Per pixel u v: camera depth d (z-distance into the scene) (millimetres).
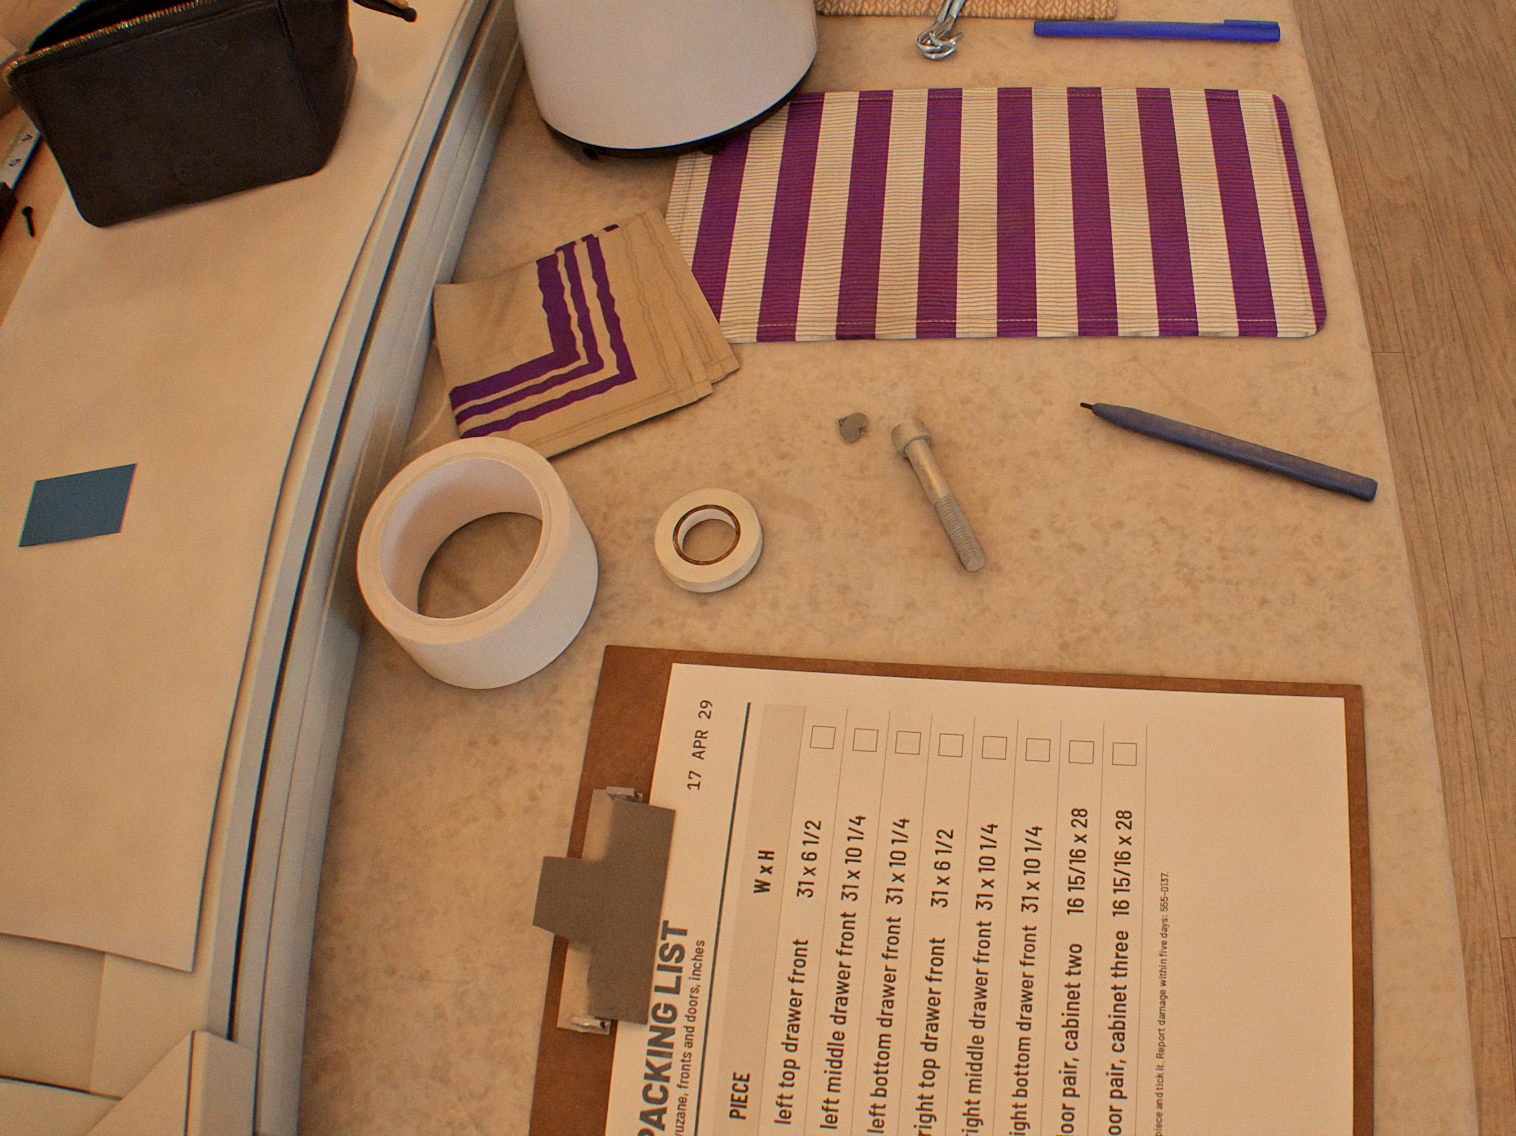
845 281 654
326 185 583
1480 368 1587
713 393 625
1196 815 524
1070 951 497
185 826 423
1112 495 600
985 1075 473
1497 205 1726
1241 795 528
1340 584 580
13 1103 366
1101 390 628
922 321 642
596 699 545
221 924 414
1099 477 604
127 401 524
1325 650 564
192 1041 379
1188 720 544
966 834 519
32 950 402
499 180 698
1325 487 600
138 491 497
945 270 658
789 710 544
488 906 502
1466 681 1385
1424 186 1738
